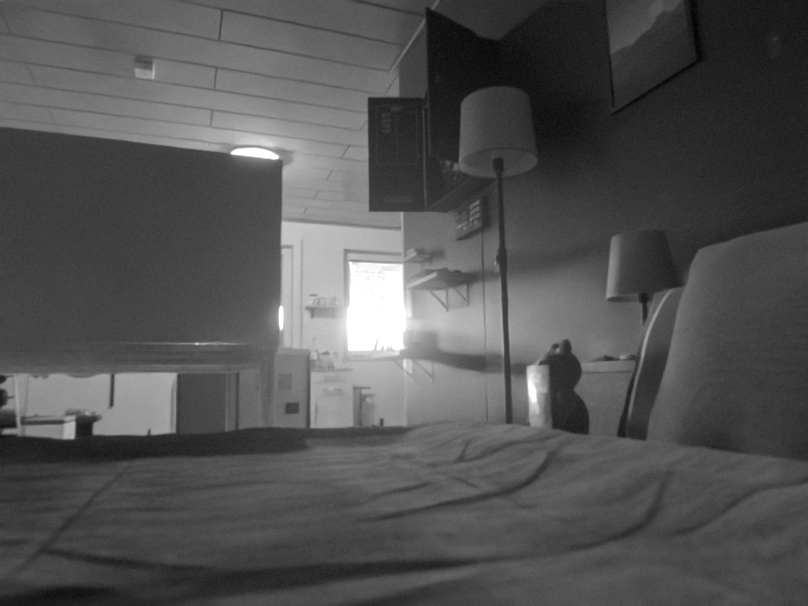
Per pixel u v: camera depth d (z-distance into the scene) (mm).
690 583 310
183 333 1595
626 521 451
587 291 1668
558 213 1811
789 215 1099
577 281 1713
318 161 4676
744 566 335
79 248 1522
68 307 1494
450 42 2050
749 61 1186
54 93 3460
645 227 1459
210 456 924
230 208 1690
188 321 1604
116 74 3272
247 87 3467
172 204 1628
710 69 1280
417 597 306
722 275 819
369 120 2620
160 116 3812
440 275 2286
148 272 1581
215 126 3988
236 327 1652
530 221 1961
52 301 1481
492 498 555
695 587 304
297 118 3898
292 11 2755
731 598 288
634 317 1487
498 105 1739
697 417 740
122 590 317
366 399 6422
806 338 641
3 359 1443
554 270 1823
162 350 1574
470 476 682
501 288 1774
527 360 1954
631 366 1291
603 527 436
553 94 1852
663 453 633
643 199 1468
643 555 367
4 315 1435
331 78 3388
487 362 2214
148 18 2772
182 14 2751
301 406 3653
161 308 1582
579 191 1715
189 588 322
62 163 1531
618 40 1555
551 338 1828
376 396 6470
